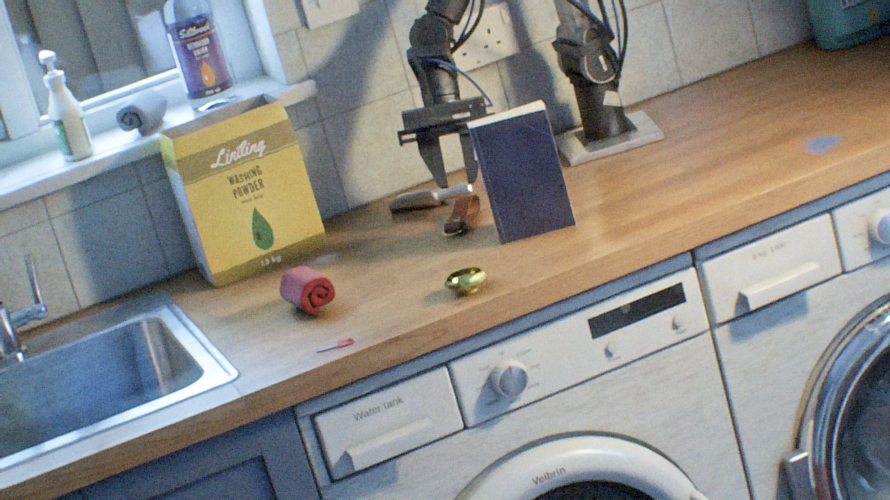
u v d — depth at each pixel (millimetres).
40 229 3282
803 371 3109
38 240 3285
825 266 3080
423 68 3220
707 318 3050
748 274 3039
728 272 3027
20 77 3367
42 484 2726
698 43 3593
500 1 3446
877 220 3071
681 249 2965
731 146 3224
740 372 3073
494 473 2953
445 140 3477
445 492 2954
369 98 3419
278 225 3266
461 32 3413
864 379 3100
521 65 3494
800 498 3118
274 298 3133
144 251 3346
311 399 2860
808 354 3105
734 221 2984
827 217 3064
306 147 3400
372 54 3405
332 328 2944
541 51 3501
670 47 3577
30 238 3280
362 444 2887
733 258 3025
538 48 3498
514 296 2894
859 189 3075
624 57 3318
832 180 3024
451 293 2947
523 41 3486
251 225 3250
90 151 3293
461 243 3138
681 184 3120
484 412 2944
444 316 2869
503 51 3444
